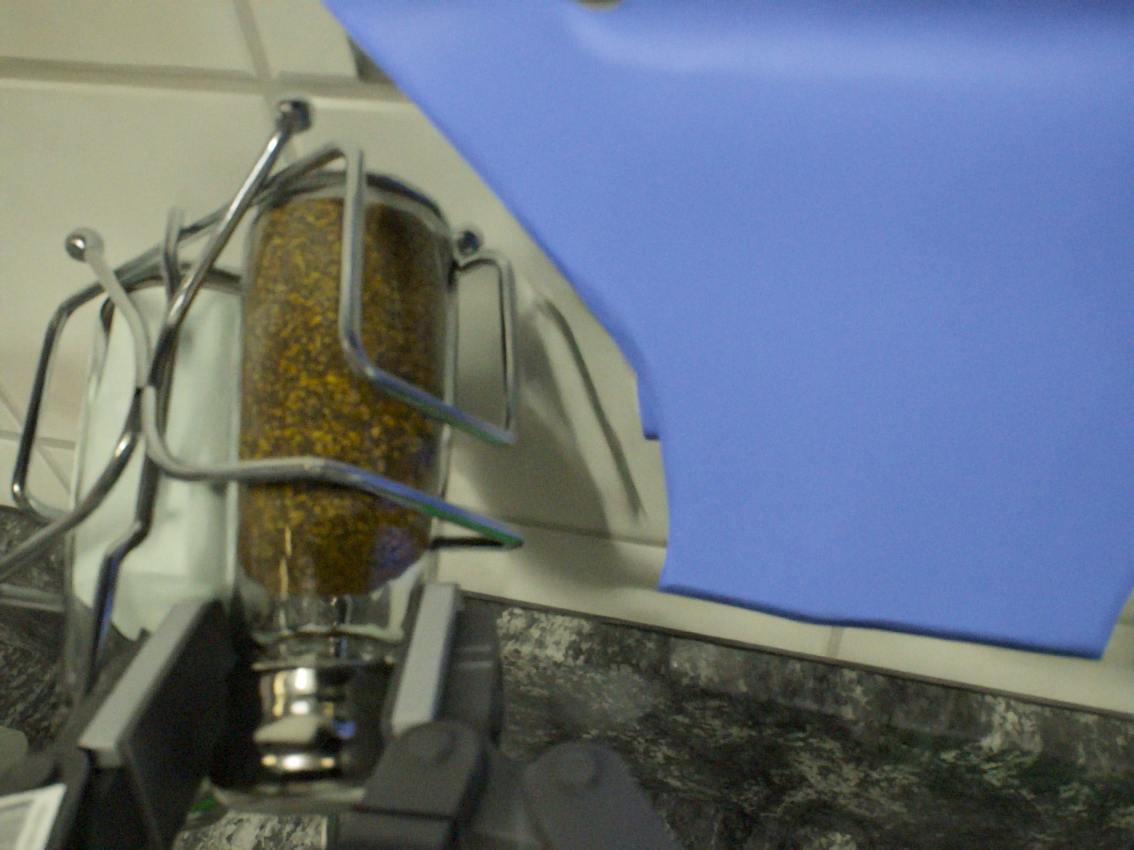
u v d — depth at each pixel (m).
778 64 0.108
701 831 0.381
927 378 0.129
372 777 0.113
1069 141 0.103
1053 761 0.295
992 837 0.343
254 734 0.138
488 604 0.347
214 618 0.156
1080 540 0.147
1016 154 0.105
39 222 0.265
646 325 0.134
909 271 0.118
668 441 0.152
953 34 0.103
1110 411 0.126
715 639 0.347
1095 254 0.111
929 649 0.303
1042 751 0.295
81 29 0.214
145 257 0.196
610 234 0.125
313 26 0.199
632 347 0.138
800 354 0.131
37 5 0.213
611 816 0.104
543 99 0.117
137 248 0.262
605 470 0.280
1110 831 0.318
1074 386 0.125
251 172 0.174
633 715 0.346
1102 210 0.107
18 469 0.196
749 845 0.376
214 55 0.210
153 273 0.203
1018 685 0.304
